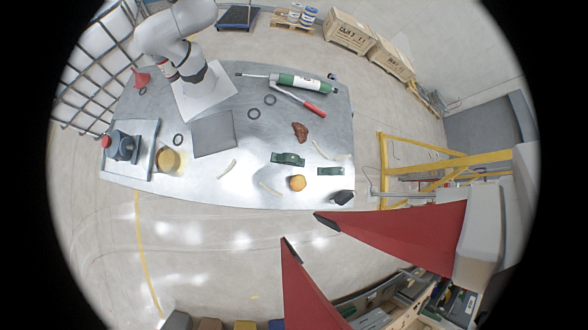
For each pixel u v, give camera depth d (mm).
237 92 544
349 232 69
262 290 1185
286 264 62
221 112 517
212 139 492
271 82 566
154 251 885
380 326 671
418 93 2558
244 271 1179
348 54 2066
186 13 148
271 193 541
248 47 1516
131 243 775
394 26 1542
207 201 467
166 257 927
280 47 1656
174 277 901
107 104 468
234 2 1395
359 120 1834
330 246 1480
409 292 1557
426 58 1929
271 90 595
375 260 1656
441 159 2846
